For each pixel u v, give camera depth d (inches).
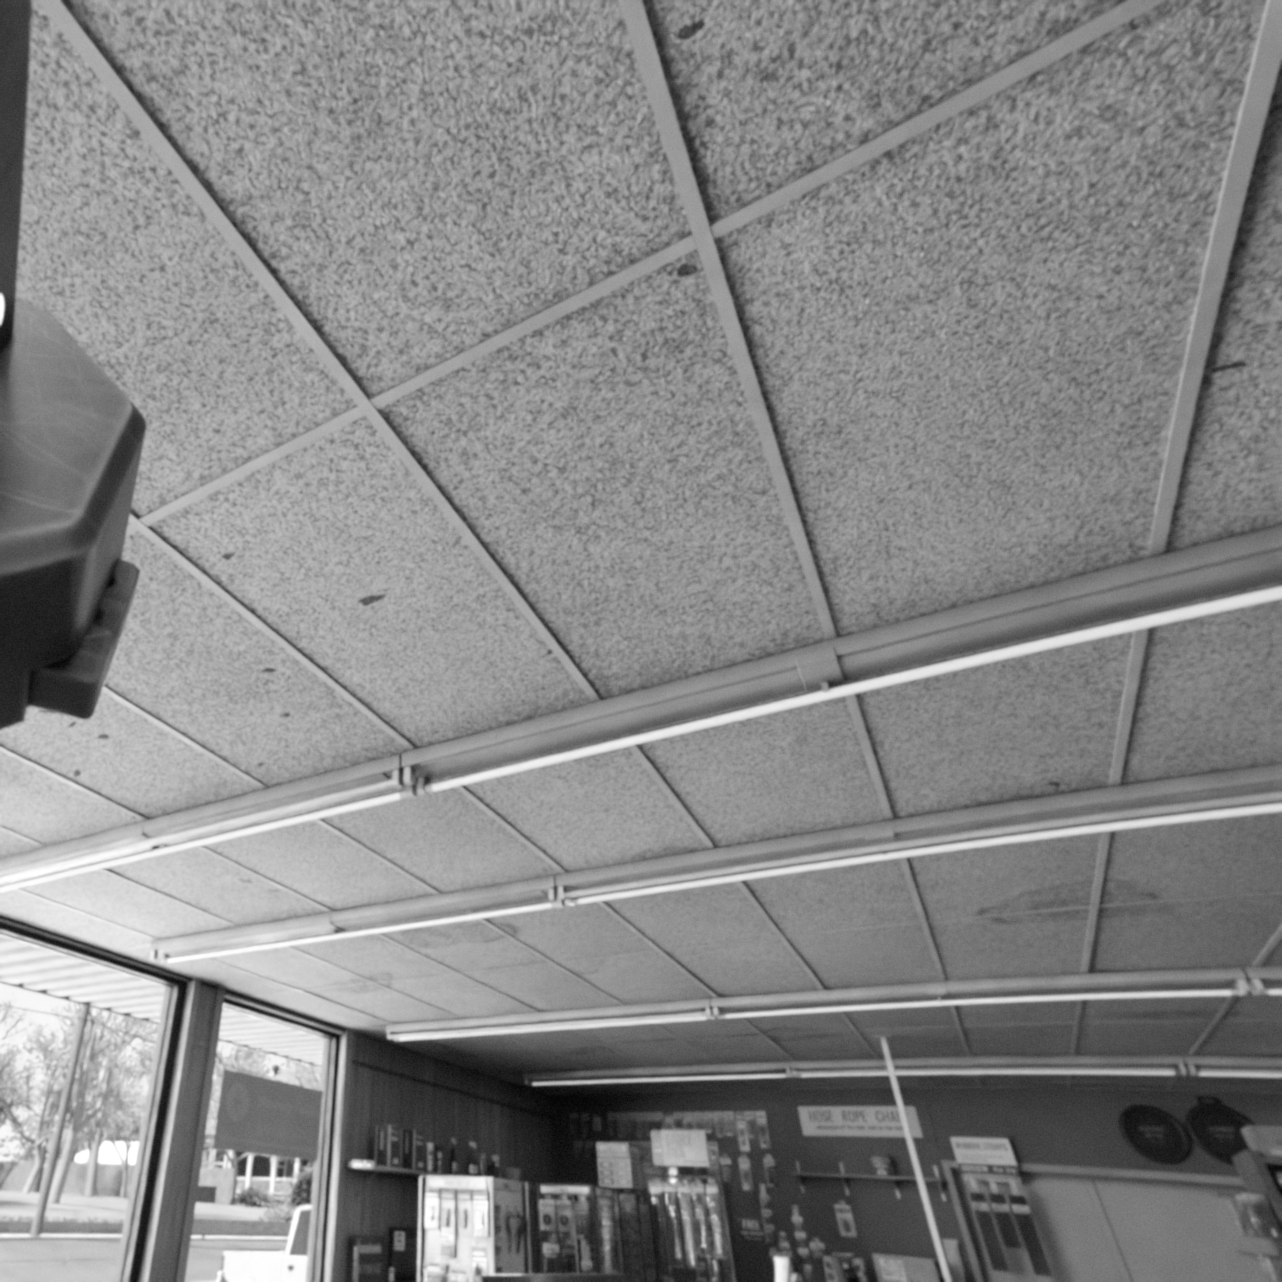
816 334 53.53
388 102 43.36
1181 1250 257.84
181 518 70.49
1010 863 124.95
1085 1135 274.41
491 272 50.97
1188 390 56.08
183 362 57.34
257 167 46.39
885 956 168.13
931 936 156.31
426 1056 292.21
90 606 3.52
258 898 155.11
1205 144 44.26
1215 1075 245.54
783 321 52.88
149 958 196.73
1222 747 94.21
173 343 56.10
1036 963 166.79
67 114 44.61
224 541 72.66
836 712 91.81
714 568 72.86
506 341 54.84
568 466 63.84
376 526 70.26
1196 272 49.72
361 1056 261.04
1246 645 78.77
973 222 47.42
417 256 50.29
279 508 68.96
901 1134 297.89
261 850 133.96
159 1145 192.38
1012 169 45.17
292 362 57.04
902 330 53.03
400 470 64.94
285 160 46.00
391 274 51.34
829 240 48.51
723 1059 276.18
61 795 119.73
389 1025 249.40
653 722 90.82
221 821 116.98
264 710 96.92
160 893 154.86
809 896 141.44
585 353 55.48
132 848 125.43
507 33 40.71
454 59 41.67
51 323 3.97
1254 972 158.28
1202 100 42.68
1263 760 96.15
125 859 130.12
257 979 209.57
